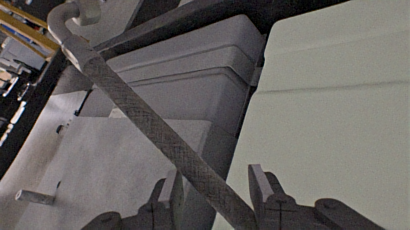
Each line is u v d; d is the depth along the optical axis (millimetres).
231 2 491
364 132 247
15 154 1449
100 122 666
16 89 1892
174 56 580
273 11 477
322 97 293
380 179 222
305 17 366
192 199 369
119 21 3083
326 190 247
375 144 236
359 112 259
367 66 278
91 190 537
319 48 331
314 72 320
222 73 442
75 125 783
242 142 340
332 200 102
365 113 254
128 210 424
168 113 488
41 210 666
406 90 241
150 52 672
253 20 517
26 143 3424
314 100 298
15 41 3906
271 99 340
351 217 93
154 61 638
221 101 428
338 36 316
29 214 706
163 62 606
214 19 552
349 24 312
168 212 116
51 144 2699
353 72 286
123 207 437
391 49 270
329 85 298
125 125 567
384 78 261
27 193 599
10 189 2918
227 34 475
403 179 214
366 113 254
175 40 607
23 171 2930
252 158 319
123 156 513
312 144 277
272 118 326
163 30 654
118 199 457
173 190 127
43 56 3589
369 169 231
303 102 307
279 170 288
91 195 528
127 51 834
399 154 222
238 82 467
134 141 511
